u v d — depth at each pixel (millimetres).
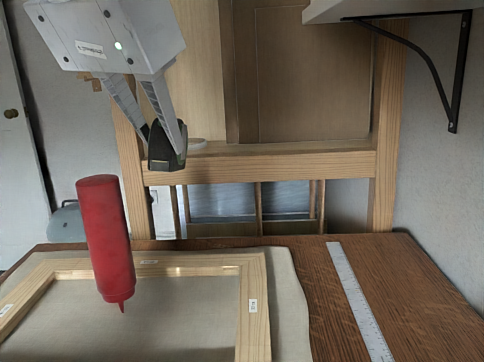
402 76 740
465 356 453
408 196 821
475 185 567
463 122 593
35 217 2316
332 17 558
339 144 861
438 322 511
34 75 2197
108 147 2319
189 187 1368
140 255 731
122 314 563
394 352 465
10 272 699
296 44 852
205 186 1364
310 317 535
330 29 842
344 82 867
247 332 486
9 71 2037
